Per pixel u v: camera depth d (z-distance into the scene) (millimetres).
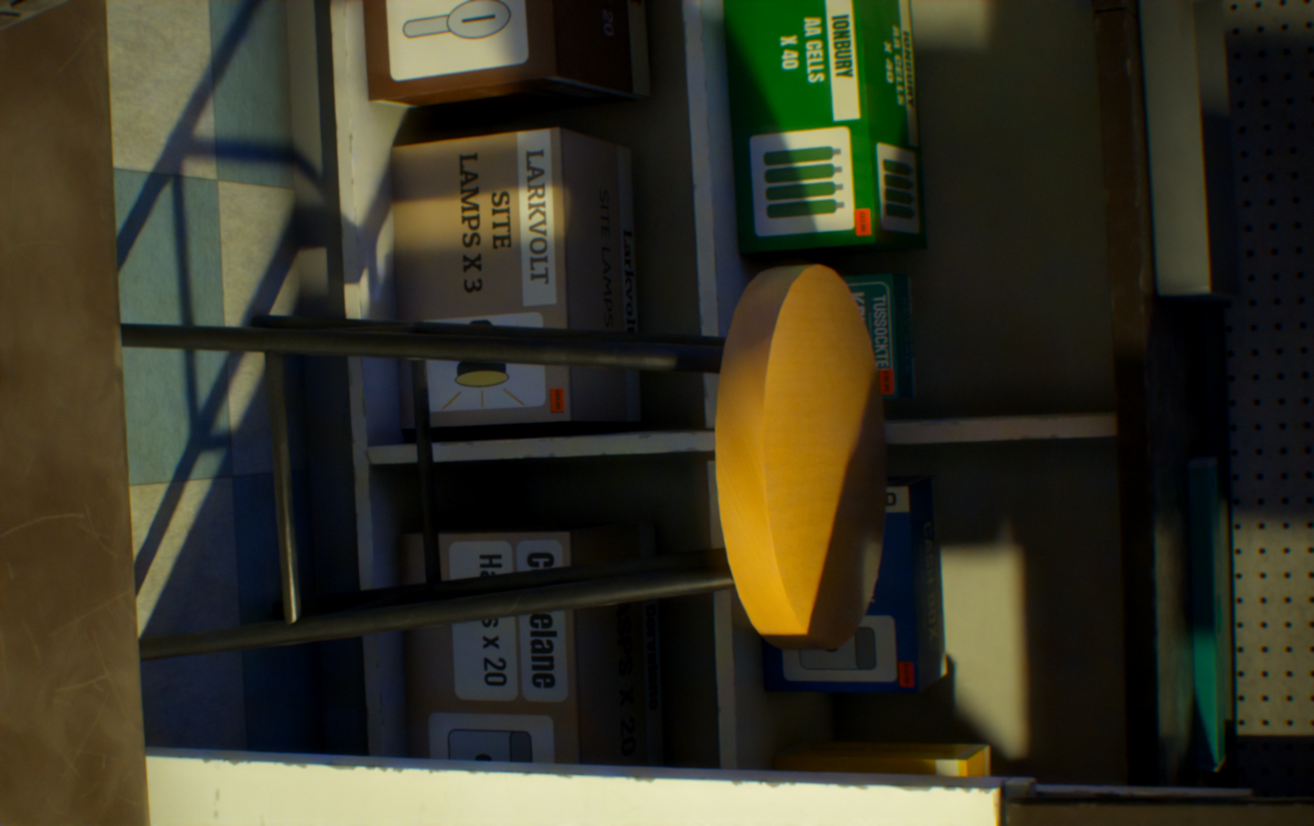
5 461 554
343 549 2258
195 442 2091
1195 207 1799
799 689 2070
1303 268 2023
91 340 587
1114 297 1786
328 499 2263
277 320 2163
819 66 1999
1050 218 2131
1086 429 1827
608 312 2240
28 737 559
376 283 2212
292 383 2247
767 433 1618
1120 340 1786
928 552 2047
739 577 1654
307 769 1813
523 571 2031
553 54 2098
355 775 1789
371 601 1989
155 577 2029
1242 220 2050
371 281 2204
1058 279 2132
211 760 1862
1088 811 1492
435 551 2085
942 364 2199
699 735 2362
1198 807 1462
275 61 2230
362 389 2187
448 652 2218
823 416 1736
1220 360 2089
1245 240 2050
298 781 1818
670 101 2329
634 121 2352
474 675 2204
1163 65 1803
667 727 2380
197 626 2087
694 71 1996
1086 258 2116
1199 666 1963
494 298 2189
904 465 2226
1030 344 2151
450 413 2219
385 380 2224
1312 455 2031
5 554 553
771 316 1651
